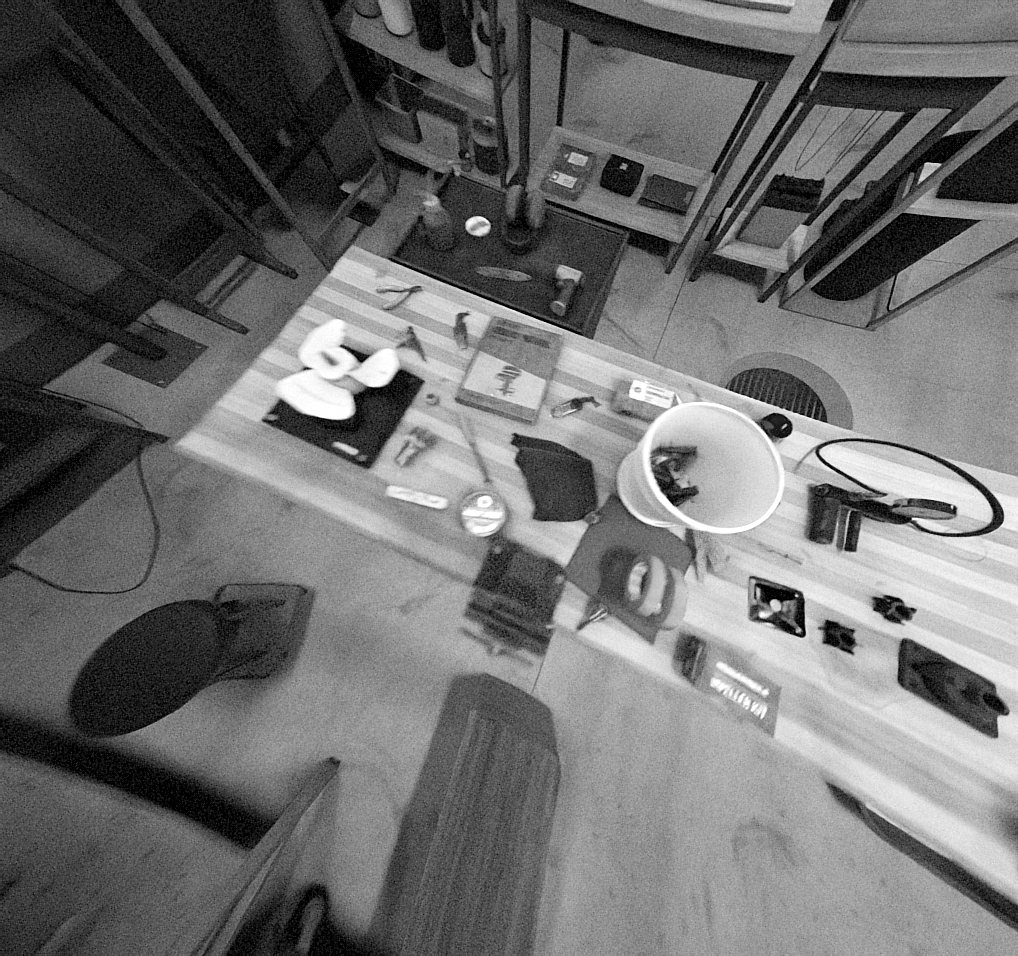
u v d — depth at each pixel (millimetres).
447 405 725
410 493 646
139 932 1009
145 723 967
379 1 1695
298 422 683
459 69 1703
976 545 655
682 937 1152
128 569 1444
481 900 940
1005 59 1165
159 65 1683
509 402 695
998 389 1787
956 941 1196
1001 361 1836
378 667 1335
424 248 897
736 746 1287
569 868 1178
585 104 2481
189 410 1671
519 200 860
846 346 1870
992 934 1207
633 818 1217
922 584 630
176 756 1261
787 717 559
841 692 573
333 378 623
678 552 632
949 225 1571
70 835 1063
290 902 1158
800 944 1165
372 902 1154
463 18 1637
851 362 1838
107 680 989
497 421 715
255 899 1053
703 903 1172
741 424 512
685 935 1153
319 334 680
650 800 1232
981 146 1299
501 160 1838
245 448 683
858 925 1185
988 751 563
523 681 1328
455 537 635
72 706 978
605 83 2543
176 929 1007
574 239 919
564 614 596
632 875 1179
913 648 591
